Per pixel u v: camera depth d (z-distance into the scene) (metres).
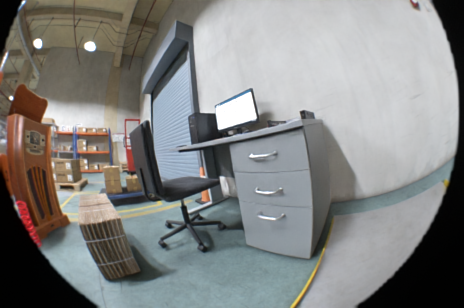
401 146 0.427
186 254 0.550
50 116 2.773
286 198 0.494
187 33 2.459
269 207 0.545
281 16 1.211
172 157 2.772
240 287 0.273
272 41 1.305
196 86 2.278
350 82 0.787
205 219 1.060
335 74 0.877
